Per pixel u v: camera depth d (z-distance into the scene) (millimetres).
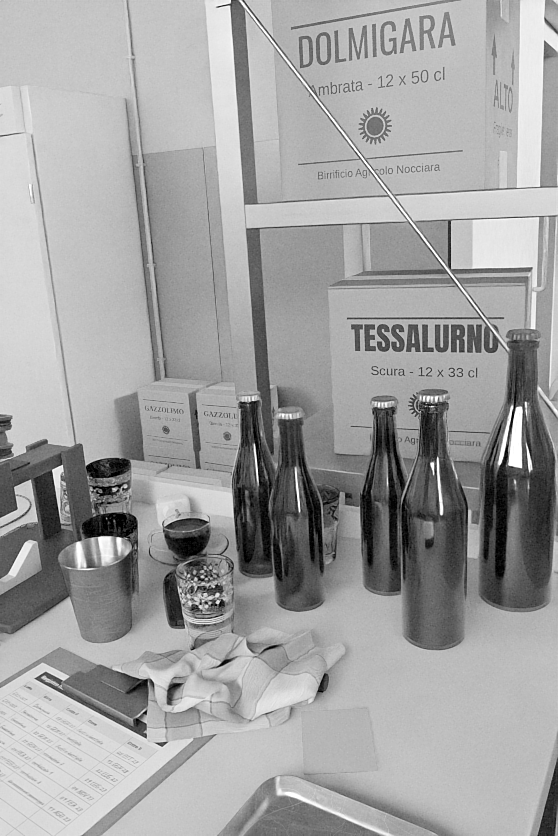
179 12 2874
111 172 3059
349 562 938
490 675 701
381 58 950
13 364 3008
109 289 3111
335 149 1012
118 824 556
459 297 968
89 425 3075
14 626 821
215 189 3018
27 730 659
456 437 1023
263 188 2915
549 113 4270
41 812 566
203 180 3033
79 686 702
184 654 743
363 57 960
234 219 993
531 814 541
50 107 2741
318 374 3030
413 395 1027
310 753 616
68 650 785
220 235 3067
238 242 1000
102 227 3041
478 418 1005
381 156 986
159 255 3240
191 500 1121
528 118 3051
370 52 954
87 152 2929
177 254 3194
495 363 976
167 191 3129
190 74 2927
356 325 1027
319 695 689
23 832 548
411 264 2718
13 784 596
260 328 1046
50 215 2789
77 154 2882
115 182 3085
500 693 675
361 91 973
